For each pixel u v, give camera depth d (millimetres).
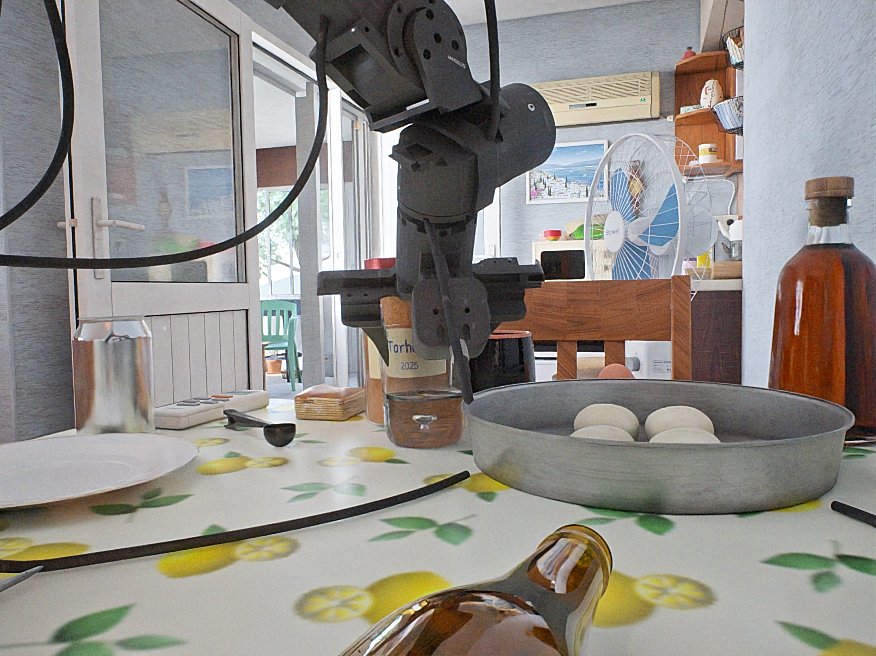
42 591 310
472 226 464
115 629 274
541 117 464
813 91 1211
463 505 423
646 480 397
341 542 364
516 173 471
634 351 1459
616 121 4082
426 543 361
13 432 1781
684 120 3871
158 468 472
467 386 391
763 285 1724
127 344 600
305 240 3776
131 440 561
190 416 677
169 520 404
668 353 1430
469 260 486
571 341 1090
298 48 3238
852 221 984
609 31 4094
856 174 965
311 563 337
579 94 3990
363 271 505
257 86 5169
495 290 517
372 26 384
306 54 3314
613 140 4123
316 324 3786
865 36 926
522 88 471
